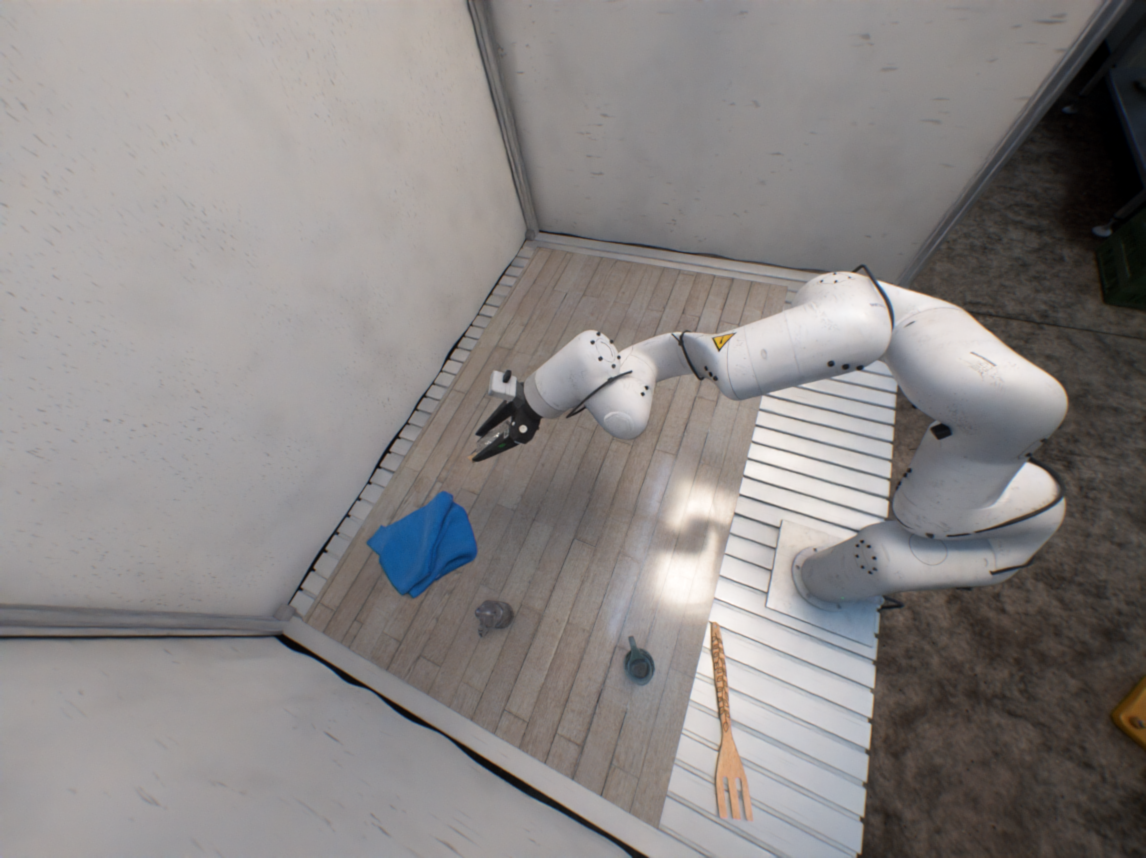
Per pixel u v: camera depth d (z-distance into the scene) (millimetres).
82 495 553
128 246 526
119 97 479
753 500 897
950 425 379
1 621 492
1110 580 1353
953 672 1297
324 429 887
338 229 780
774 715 704
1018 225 2138
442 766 660
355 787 511
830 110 855
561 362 499
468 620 848
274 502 823
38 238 455
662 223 1239
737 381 431
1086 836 1090
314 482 896
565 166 1197
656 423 1007
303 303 758
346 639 864
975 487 416
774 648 752
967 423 363
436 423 1101
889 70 766
